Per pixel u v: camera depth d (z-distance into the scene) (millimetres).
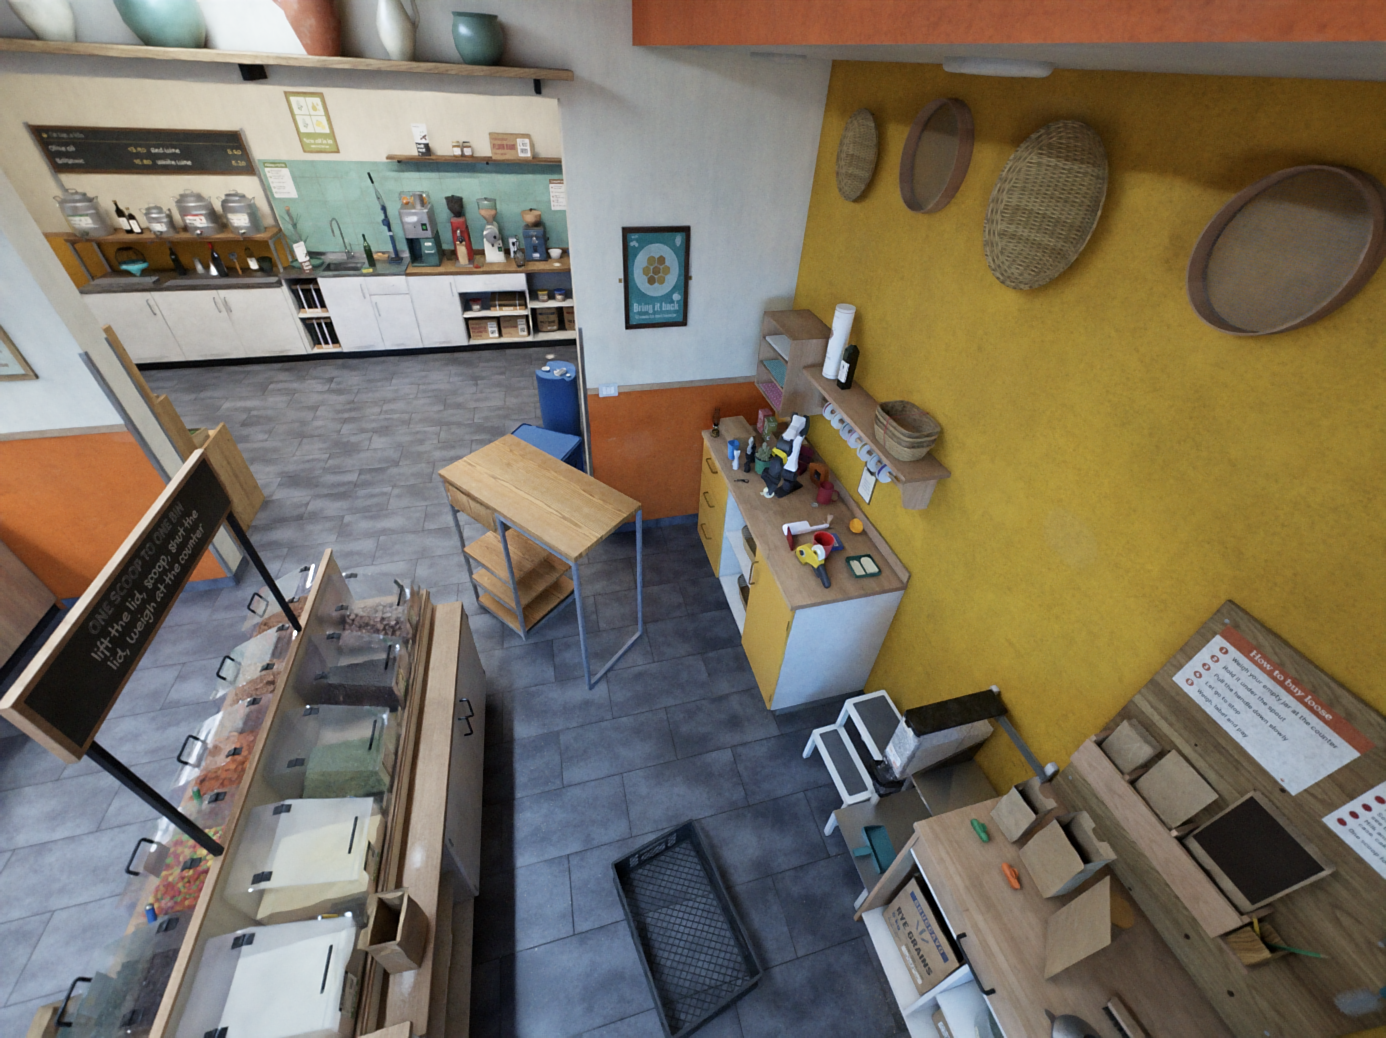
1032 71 1068
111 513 3038
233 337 5594
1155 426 1409
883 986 2136
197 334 5497
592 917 2260
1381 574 1047
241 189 5357
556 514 2650
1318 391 1102
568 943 2190
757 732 2920
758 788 2695
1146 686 1484
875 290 2508
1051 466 1720
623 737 2861
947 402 2138
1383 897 1078
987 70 1079
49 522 2981
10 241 2265
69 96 4696
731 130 2693
